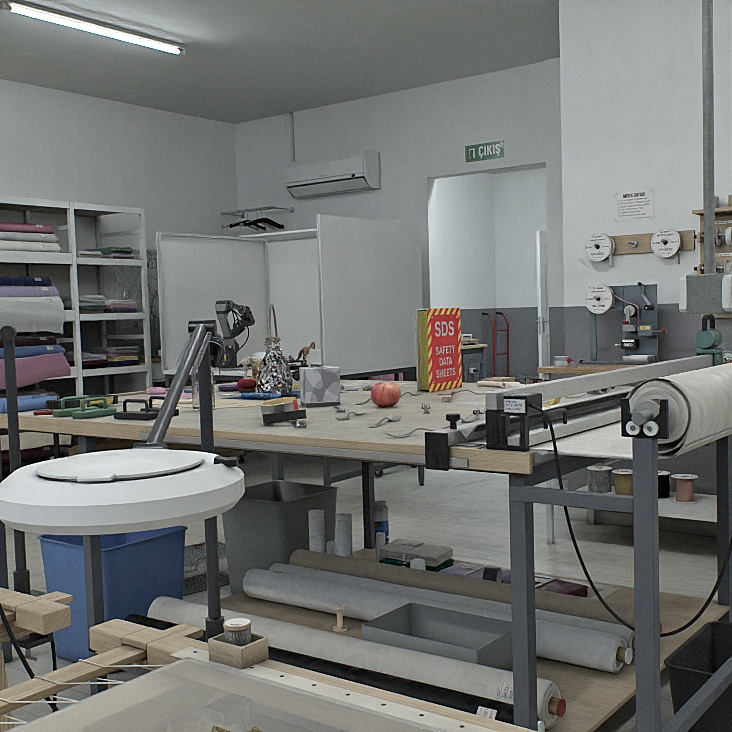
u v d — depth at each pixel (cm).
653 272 497.2
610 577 419.1
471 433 212.5
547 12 541.4
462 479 670.7
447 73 674.5
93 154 712.7
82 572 324.3
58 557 331.9
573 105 517.6
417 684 242.9
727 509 323.5
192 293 661.7
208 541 117.2
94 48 585.4
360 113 746.9
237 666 106.3
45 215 680.6
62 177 691.5
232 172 828.7
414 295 637.3
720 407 197.0
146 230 753.8
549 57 639.6
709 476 486.8
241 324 624.9
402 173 726.8
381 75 674.4
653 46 489.1
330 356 563.2
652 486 180.7
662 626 306.7
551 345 658.0
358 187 737.8
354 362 582.8
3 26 536.4
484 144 682.1
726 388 202.3
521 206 1171.4
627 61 497.9
